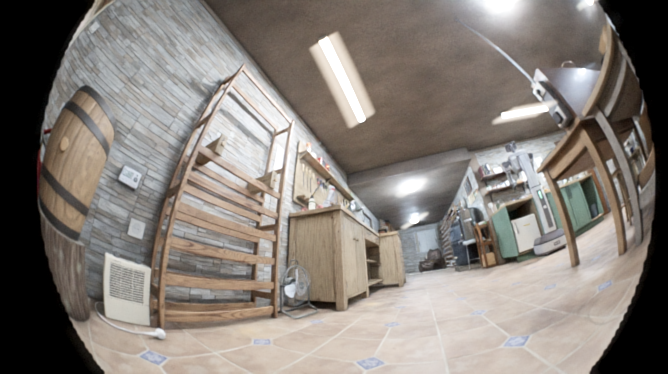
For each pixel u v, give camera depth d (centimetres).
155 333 26.4
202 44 97.5
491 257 241.1
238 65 139.0
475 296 95.0
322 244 150.6
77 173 14.0
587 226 130.4
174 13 64.9
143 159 60.7
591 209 137.3
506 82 181.8
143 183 59.4
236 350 40.9
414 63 177.1
